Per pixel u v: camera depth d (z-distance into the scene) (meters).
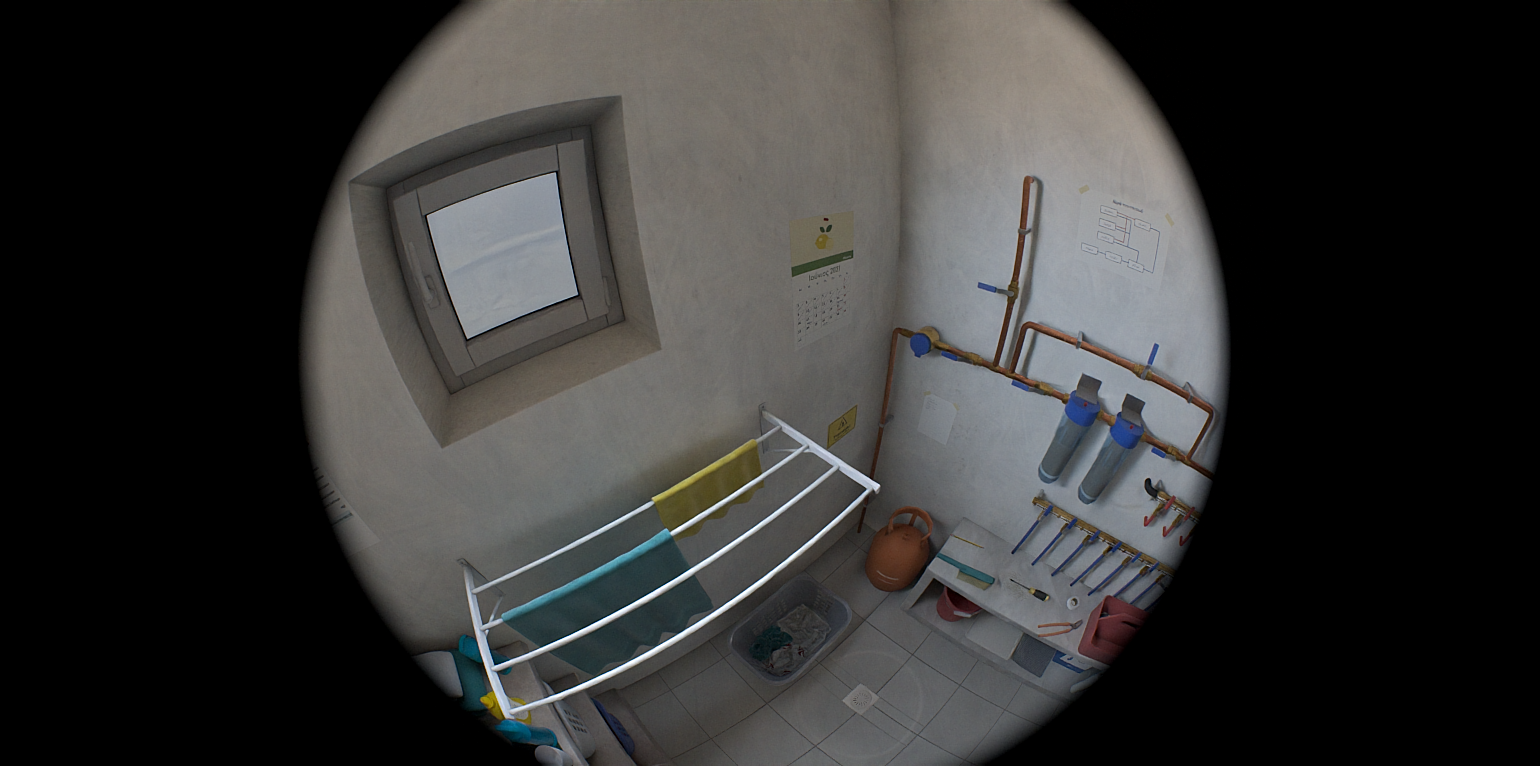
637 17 0.389
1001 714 0.711
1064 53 0.417
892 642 1.267
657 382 0.722
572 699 0.714
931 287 1.128
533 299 0.676
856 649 1.270
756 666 1.166
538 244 0.627
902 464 1.546
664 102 0.506
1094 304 0.683
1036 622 0.778
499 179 0.478
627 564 0.570
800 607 1.490
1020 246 0.758
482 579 0.528
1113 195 0.522
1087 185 0.575
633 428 0.718
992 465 1.143
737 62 0.550
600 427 0.663
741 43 0.532
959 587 1.031
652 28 0.417
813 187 0.810
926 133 0.894
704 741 0.860
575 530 0.690
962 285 1.029
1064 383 0.830
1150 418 0.580
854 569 1.690
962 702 0.863
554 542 0.657
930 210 1.012
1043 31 0.420
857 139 0.847
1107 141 0.464
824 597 1.408
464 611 0.498
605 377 0.637
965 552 1.163
